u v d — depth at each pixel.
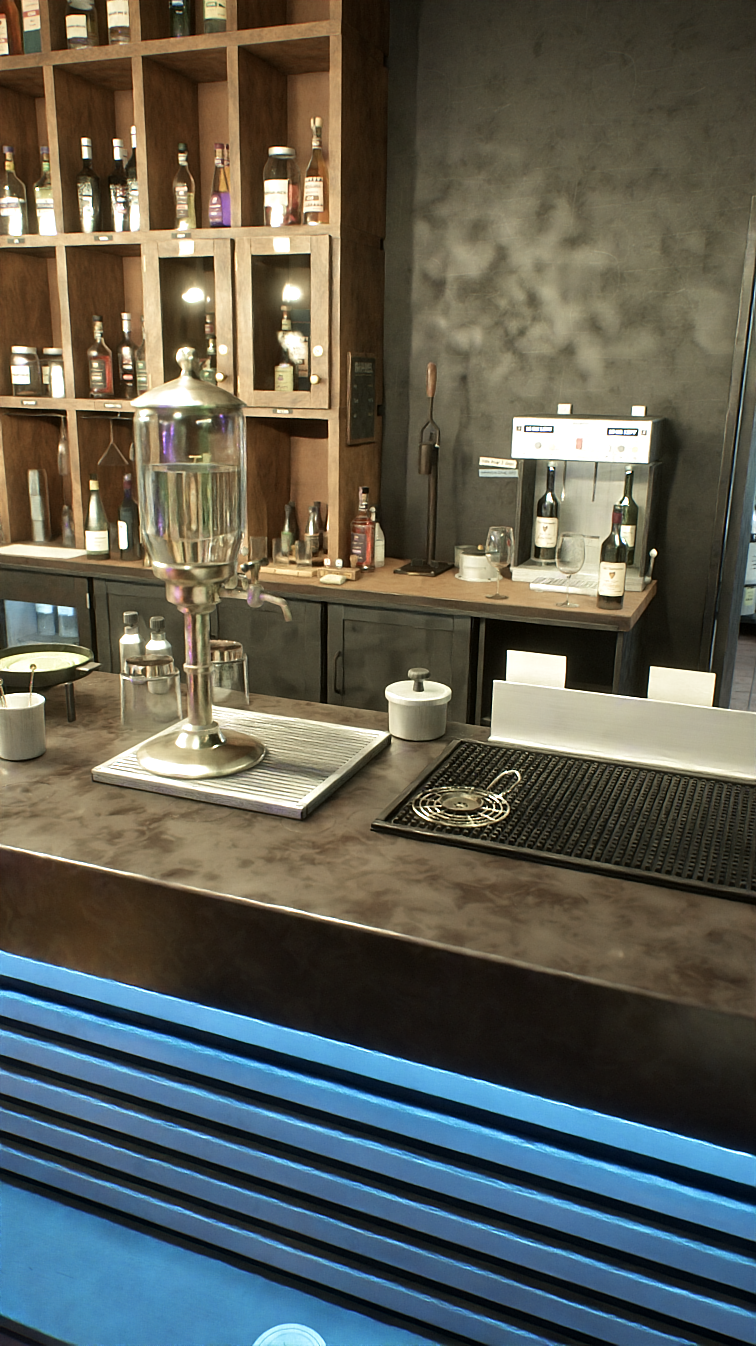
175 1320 1.255
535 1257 1.139
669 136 3.075
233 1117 1.257
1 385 3.781
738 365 3.154
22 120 3.723
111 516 3.929
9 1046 1.377
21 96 3.705
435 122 3.313
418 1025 0.904
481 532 3.608
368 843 1.061
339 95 3.035
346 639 3.274
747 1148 0.816
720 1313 1.068
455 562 3.578
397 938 0.889
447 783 1.196
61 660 1.470
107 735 1.362
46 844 1.047
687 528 3.345
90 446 3.761
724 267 3.110
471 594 3.146
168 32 3.343
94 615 3.651
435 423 3.569
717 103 3.008
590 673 3.576
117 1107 1.335
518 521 3.323
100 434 3.807
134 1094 1.311
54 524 4.146
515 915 0.924
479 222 3.341
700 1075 0.814
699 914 0.932
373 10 3.166
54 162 3.439
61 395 3.708
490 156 3.277
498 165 3.275
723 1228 1.042
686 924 0.915
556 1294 1.150
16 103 3.687
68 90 3.434
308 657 3.336
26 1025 1.381
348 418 3.346
